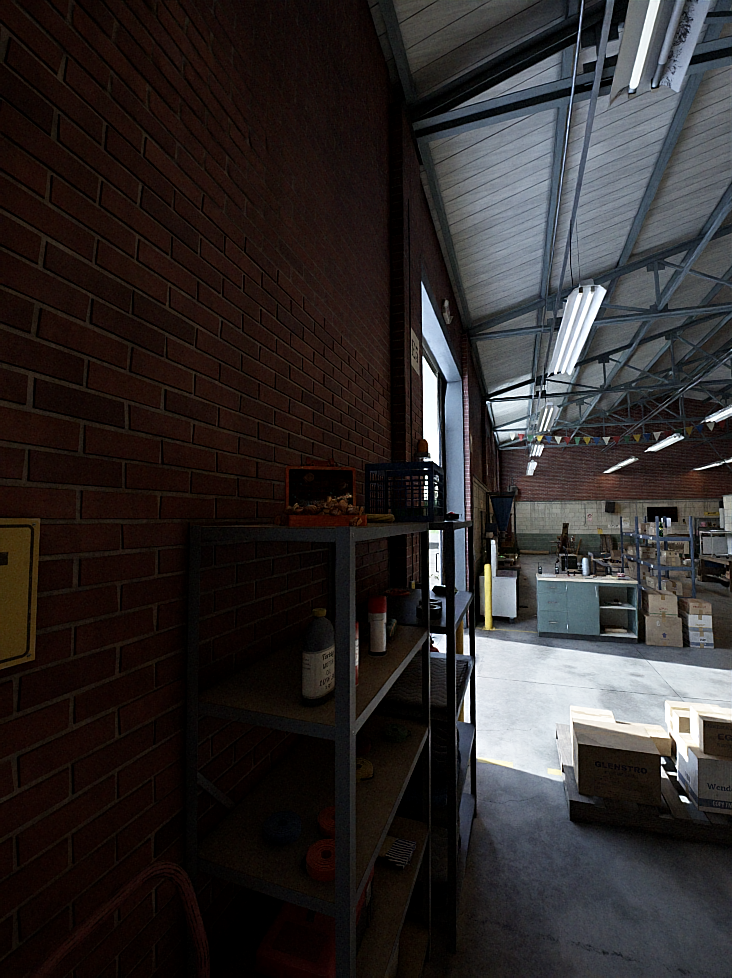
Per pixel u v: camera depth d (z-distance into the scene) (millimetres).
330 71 2081
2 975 644
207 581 1162
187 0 1111
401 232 3052
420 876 1786
